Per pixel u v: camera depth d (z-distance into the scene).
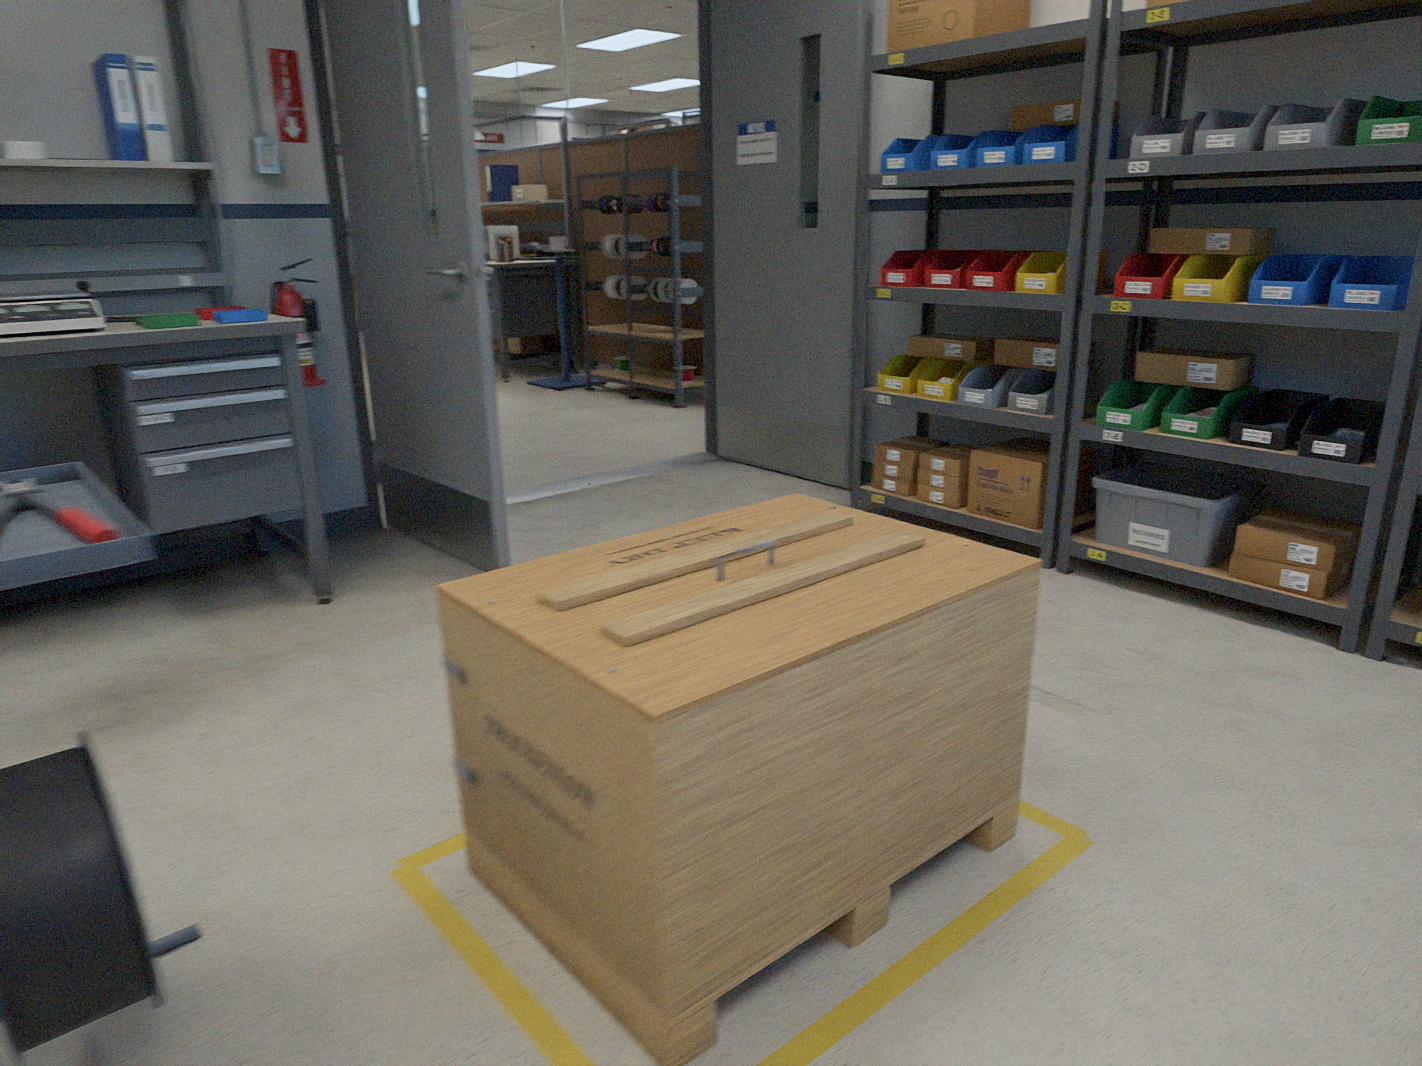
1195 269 2.895
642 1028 1.396
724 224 4.599
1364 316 2.471
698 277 6.735
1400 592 2.858
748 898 1.390
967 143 3.513
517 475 4.716
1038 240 3.587
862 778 1.508
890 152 3.552
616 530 3.838
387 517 3.884
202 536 3.443
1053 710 2.377
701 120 4.642
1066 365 3.129
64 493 1.344
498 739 1.573
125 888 1.205
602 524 3.918
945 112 3.771
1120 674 2.560
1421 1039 1.403
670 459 4.972
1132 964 1.559
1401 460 2.604
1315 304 2.656
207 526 3.466
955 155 3.318
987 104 3.628
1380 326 2.449
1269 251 2.909
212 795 2.065
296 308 3.413
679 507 4.140
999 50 3.081
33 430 3.093
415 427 3.515
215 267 3.285
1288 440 2.736
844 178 3.992
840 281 4.125
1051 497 3.271
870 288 3.681
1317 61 2.799
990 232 3.732
